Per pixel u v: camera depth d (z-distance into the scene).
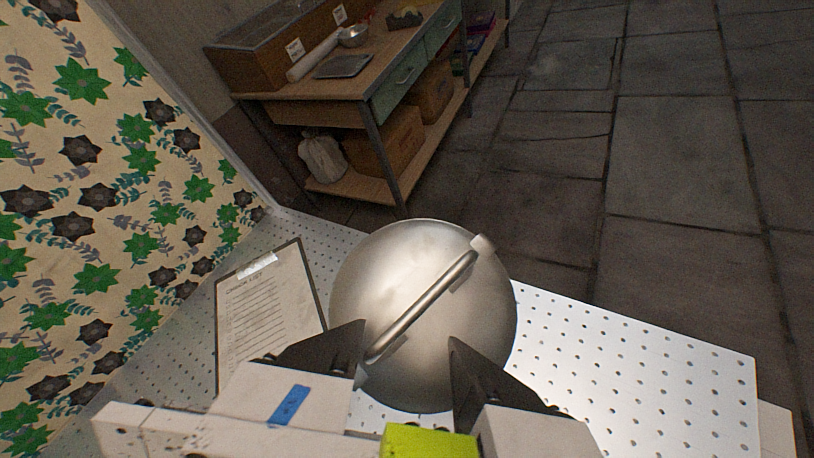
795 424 0.840
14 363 0.498
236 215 0.759
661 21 2.293
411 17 1.231
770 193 1.262
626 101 1.839
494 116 2.079
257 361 0.112
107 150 0.528
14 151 0.444
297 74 1.181
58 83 0.463
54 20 0.446
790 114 1.479
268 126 1.546
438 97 1.753
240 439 0.085
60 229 0.504
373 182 1.607
